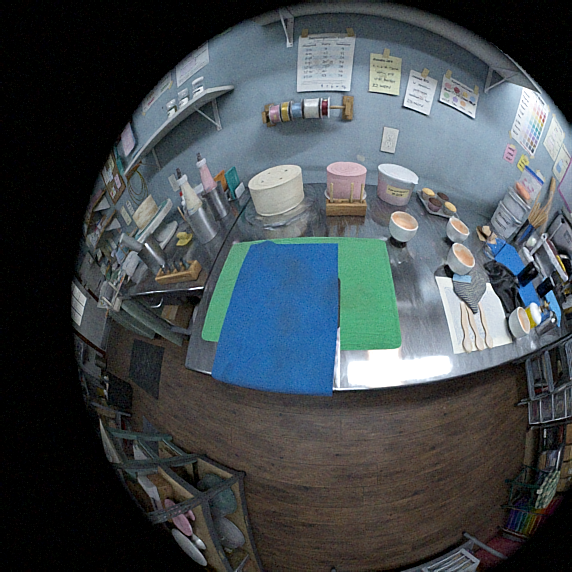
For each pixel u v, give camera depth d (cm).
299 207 52.2
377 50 16.2
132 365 81.5
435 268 45.1
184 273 35.2
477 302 40.5
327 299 37.5
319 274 40.8
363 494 78.2
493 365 32.7
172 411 81.3
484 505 54.4
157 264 37.6
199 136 32.8
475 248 52.7
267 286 38.4
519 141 27.0
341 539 55.9
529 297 44.9
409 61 18.3
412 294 40.4
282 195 45.5
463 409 106.2
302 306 36.7
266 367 30.6
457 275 42.0
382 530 60.6
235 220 51.6
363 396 111.9
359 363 32.6
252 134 44.3
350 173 48.9
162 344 107.3
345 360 32.7
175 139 25.1
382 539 55.2
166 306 79.9
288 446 91.9
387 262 44.0
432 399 111.2
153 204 32.0
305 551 45.0
